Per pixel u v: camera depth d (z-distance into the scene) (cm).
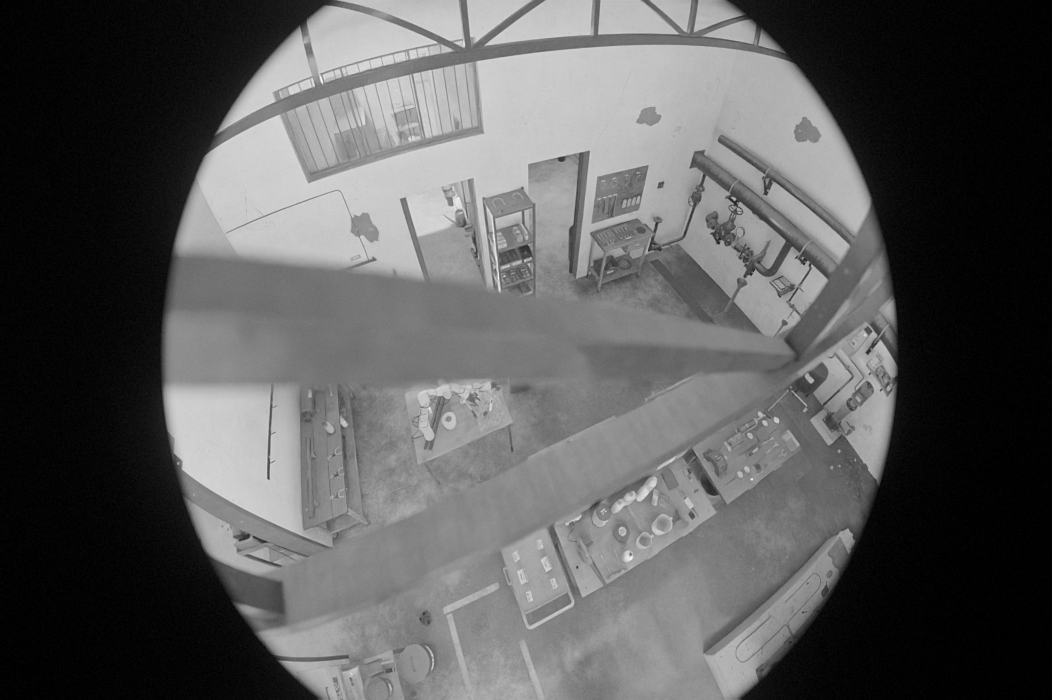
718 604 320.3
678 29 207.8
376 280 14.1
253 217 312.9
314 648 298.5
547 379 20.7
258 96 241.9
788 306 463.1
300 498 328.1
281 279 11.5
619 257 601.0
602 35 196.4
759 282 501.6
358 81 161.8
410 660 266.8
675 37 210.0
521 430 439.9
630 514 298.8
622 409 454.1
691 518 293.4
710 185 534.4
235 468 240.6
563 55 335.4
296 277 11.9
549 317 19.1
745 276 479.8
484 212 429.2
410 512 383.8
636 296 573.4
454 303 15.6
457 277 609.2
